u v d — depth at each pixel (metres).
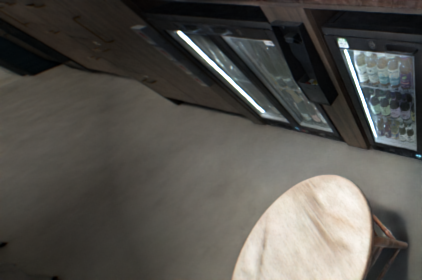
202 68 1.095
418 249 0.965
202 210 1.155
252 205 1.158
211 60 1.116
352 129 1.176
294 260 0.462
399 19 0.643
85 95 2.014
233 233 1.062
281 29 0.685
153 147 1.498
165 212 1.160
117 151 1.493
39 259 1.033
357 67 0.826
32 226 1.150
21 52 2.261
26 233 1.126
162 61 1.167
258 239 0.496
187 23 0.813
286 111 1.239
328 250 0.472
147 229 1.102
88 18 1.009
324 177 0.599
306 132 1.465
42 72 2.394
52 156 1.497
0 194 1.304
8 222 1.175
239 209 1.146
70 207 1.215
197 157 1.412
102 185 1.305
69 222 1.153
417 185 1.180
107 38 1.130
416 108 0.835
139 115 1.756
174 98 1.678
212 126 1.611
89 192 1.276
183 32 0.886
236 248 1.014
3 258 1.046
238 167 1.337
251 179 1.271
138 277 0.955
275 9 0.629
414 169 1.251
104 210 1.190
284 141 1.464
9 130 1.723
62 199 1.254
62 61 2.210
